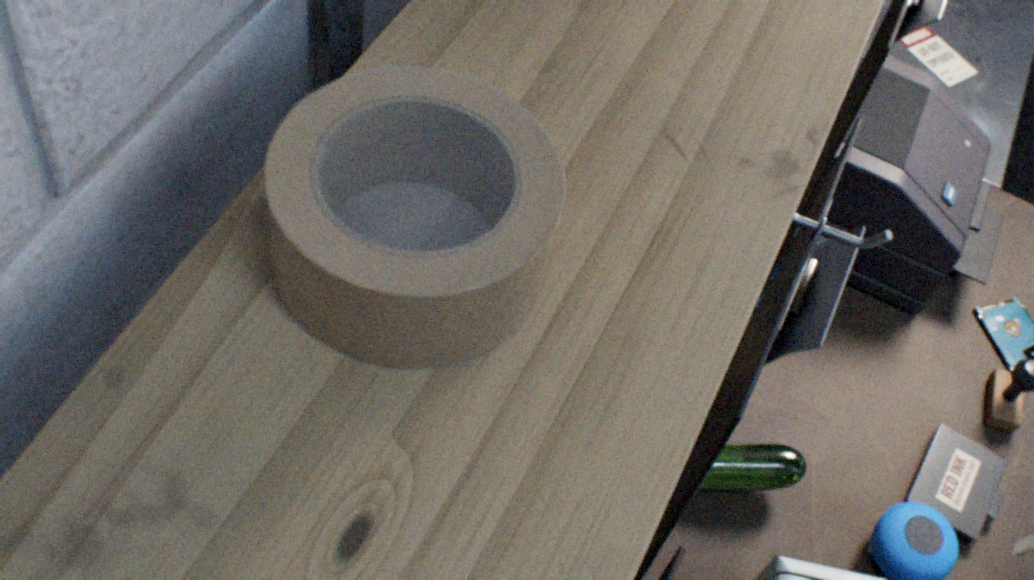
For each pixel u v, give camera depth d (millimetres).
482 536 406
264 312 447
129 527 388
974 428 1221
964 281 1342
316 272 406
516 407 439
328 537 397
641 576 683
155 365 426
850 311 1290
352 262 405
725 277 491
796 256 630
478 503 413
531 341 457
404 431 426
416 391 437
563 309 469
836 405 1212
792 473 1088
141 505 393
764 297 776
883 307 1300
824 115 560
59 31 398
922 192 1188
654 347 464
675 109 546
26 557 376
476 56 548
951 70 1630
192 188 555
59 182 443
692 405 451
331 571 390
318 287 413
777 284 690
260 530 395
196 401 420
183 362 429
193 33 488
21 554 376
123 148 483
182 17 474
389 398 433
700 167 526
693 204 512
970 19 1712
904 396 1232
